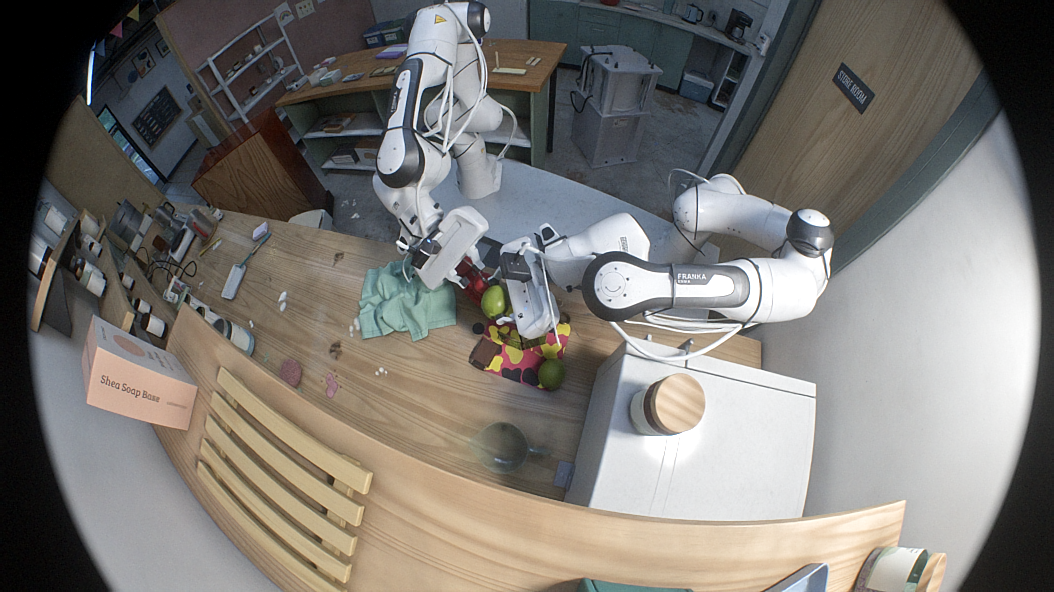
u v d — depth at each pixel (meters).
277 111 2.130
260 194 1.427
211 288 0.822
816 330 0.521
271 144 1.233
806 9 0.423
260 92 1.708
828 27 0.379
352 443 0.194
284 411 0.199
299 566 0.133
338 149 2.109
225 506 0.141
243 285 0.824
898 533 0.110
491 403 0.697
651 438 0.416
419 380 0.715
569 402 0.699
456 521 0.176
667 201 2.118
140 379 0.114
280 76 1.799
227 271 0.853
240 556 0.130
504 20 2.451
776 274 0.378
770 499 0.357
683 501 0.373
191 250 0.918
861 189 0.423
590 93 1.877
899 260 0.275
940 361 0.158
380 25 2.778
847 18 0.277
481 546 0.169
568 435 0.668
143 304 0.357
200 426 0.181
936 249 0.179
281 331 0.757
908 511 0.128
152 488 0.094
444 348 0.748
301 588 0.134
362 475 0.172
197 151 3.198
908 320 0.245
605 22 2.264
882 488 0.204
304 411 0.201
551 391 0.709
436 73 0.461
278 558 0.132
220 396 0.184
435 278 0.633
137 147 1.787
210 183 1.094
